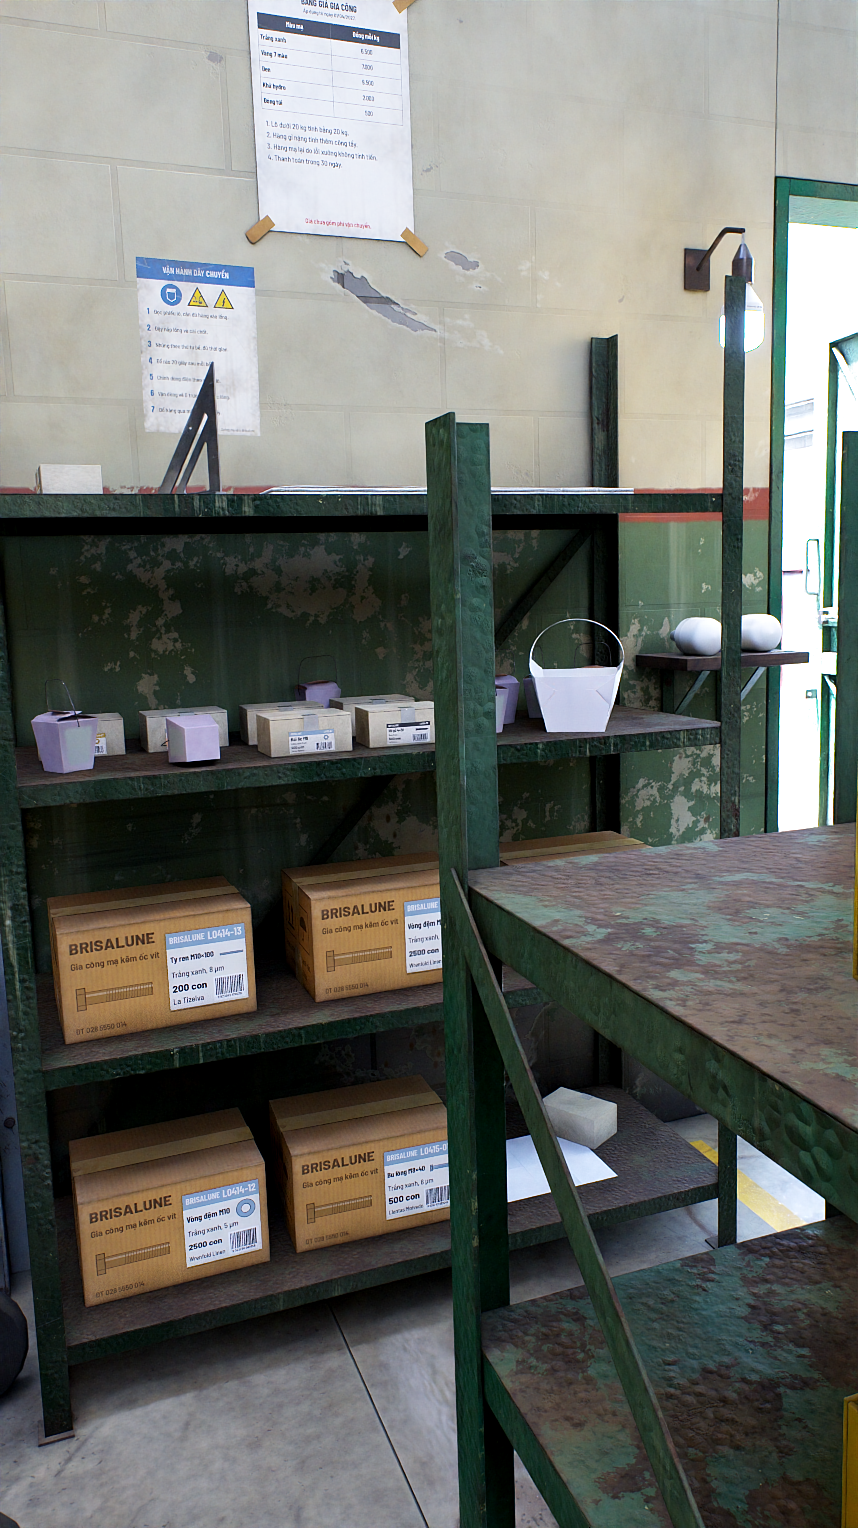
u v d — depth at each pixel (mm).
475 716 677
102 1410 1739
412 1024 1811
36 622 1971
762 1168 2384
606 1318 512
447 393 2181
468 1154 678
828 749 3799
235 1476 1601
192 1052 1688
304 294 2060
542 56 2161
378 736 1813
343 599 2161
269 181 2011
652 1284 756
